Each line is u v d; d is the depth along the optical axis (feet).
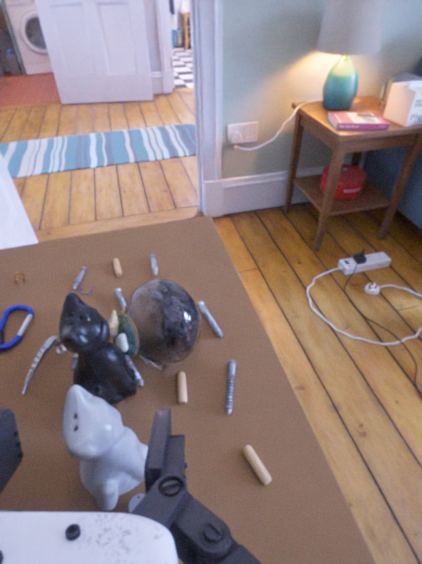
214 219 6.140
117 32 9.998
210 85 4.773
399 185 4.986
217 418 0.976
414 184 5.025
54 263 1.479
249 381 1.060
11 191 4.837
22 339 1.186
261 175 5.940
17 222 4.860
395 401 3.612
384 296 4.726
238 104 5.088
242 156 5.649
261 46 4.653
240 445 0.921
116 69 10.648
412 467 3.136
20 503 0.823
